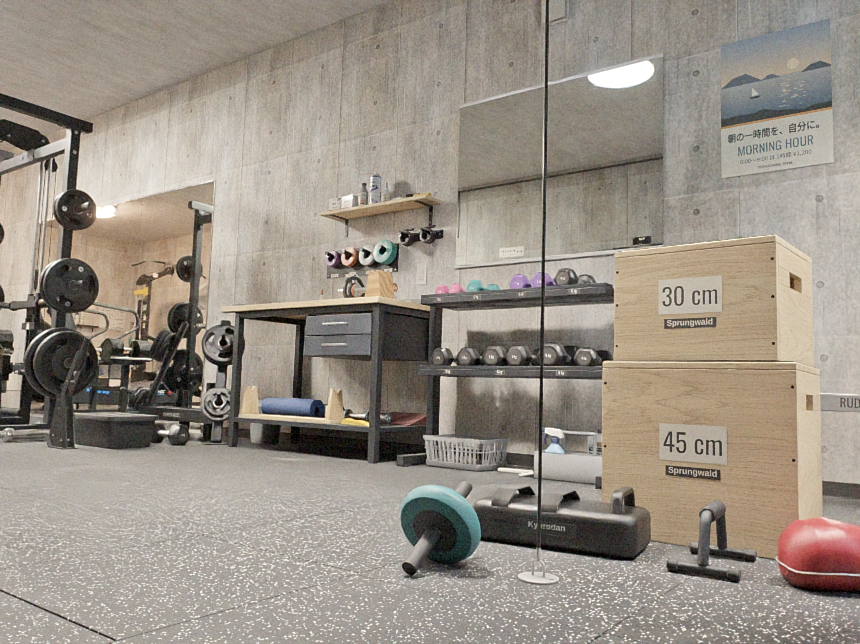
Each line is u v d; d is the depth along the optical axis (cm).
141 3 443.4
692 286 178.8
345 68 450.0
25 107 440.2
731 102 305.4
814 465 180.5
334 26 459.8
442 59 403.5
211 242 515.3
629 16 337.8
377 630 105.6
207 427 447.8
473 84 388.8
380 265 415.8
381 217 419.8
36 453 335.8
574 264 342.6
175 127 558.0
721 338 173.0
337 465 325.2
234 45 494.6
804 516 165.0
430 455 339.2
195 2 440.2
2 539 156.7
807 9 291.2
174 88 564.1
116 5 446.7
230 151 512.9
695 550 163.3
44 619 105.8
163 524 178.7
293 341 454.7
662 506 176.3
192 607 113.6
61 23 471.6
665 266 183.9
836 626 114.3
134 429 377.4
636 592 130.4
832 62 283.8
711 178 307.8
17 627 102.0
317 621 108.8
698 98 314.4
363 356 352.8
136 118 593.9
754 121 299.0
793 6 294.5
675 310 181.1
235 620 108.0
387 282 352.2
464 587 130.1
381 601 120.0
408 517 147.8
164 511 196.6
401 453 393.7
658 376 179.9
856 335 269.9
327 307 365.8
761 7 302.1
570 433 302.4
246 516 193.0
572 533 160.4
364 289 379.5
